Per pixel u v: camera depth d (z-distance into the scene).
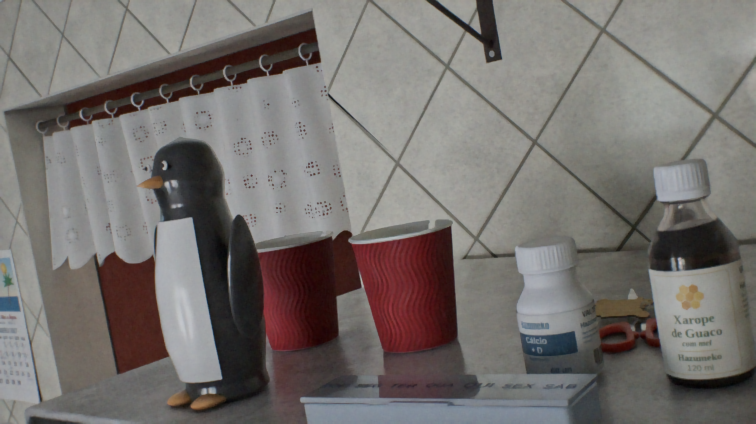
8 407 2.301
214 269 0.700
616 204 1.104
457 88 1.229
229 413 0.683
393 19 1.282
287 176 1.594
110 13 1.722
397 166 1.324
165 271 0.706
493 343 0.747
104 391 0.830
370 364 0.752
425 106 1.271
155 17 1.635
